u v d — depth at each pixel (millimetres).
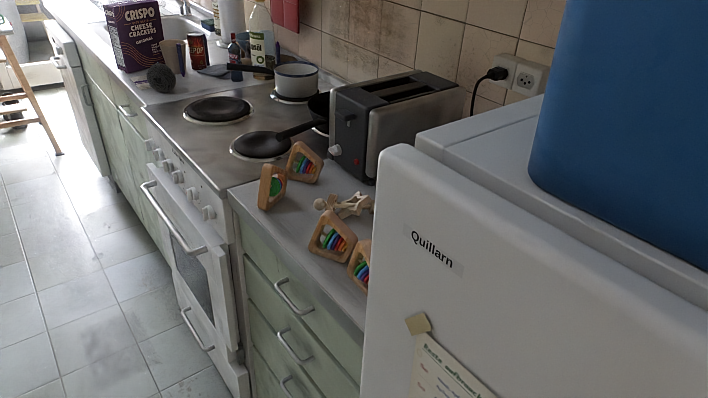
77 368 1721
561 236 369
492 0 1072
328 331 895
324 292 813
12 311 1931
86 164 2910
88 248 2265
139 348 1800
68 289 2040
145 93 1512
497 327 418
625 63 331
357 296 803
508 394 433
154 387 1666
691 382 296
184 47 1638
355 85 1107
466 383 473
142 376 1701
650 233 356
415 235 473
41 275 2105
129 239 2331
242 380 1417
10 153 2983
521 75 1022
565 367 371
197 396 1643
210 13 2322
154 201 1370
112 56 1798
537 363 393
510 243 378
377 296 568
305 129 1191
